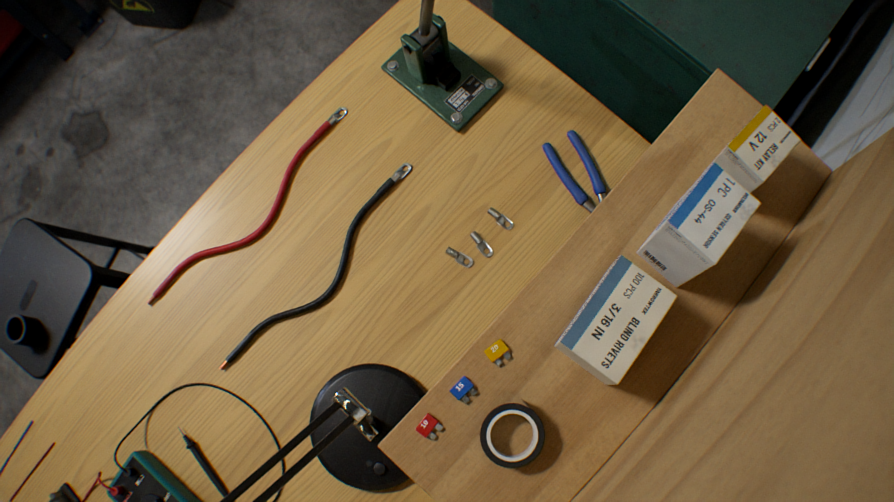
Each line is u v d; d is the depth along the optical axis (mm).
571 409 548
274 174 915
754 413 321
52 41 1895
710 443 347
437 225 884
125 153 1912
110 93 1964
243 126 1899
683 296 562
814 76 1810
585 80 1181
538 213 879
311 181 909
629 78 1054
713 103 598
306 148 911
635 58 990
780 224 569
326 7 1968
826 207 501
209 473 822
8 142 1963
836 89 1127
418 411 556
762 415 308
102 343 880
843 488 187
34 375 1113
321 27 1954
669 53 892
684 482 335
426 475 544
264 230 893
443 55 902
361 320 864
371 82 935
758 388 344
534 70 924
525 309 568
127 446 846
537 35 1177
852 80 1000
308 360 857
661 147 591
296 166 915
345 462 808
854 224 393
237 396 849
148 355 872
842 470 196
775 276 501
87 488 836
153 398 859
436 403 556
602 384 551
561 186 885
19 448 854
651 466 414
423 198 893
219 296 883
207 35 1980
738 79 845
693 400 450
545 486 536
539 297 570
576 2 986
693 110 597
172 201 1865
